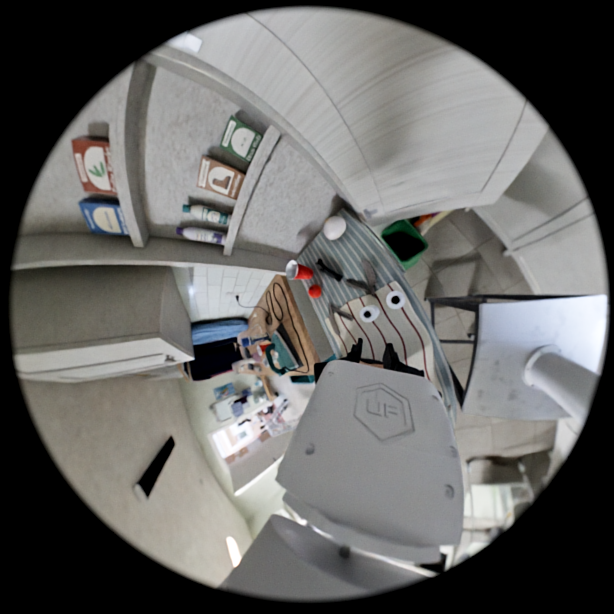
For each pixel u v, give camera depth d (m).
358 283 0.367
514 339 0.098
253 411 2.693
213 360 1.145
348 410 0.056
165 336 0.251
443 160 0.098
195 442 1.397
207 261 0.312
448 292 0.669
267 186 0.268
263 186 0.264
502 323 0.123
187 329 0.569
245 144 0.137
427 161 0.115
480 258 0.467
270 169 0.227
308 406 0.062
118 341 0.130
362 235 0.342
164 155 0.087
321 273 0.476
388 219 0.340
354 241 0.364
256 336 0.779
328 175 0.223
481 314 0.163
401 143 0.101
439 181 0.146
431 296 0.767
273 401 3.206
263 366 1.025
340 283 0.419
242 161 0.183
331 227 0.343
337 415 0.054
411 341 0.268
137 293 0.197
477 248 0.470
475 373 0.161
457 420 0.514
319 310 0.498
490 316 0.145
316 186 0.317
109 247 0.109
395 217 0.322
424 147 0.092
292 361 0.603
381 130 0.089
